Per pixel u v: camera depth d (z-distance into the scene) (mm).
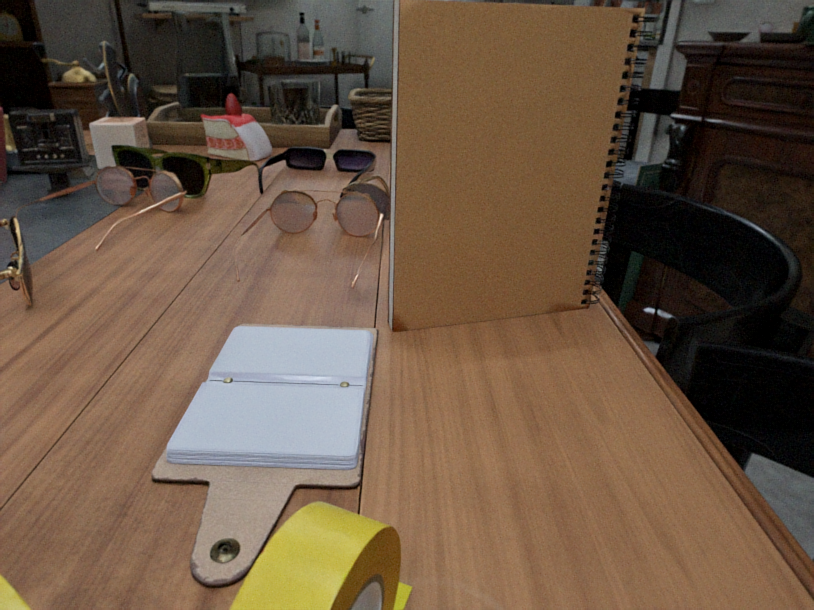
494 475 285
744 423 399
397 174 366
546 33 354
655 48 4339
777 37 1425
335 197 739
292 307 449
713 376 395
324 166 874
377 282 497
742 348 387
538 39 354
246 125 909
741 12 1953
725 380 394
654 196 769
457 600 222
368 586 181
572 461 296
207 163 690
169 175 648
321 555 152
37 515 256
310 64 3214
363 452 294
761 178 1528
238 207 690
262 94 3103
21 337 398
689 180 1702
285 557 151
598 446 307
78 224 616
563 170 399
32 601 218
